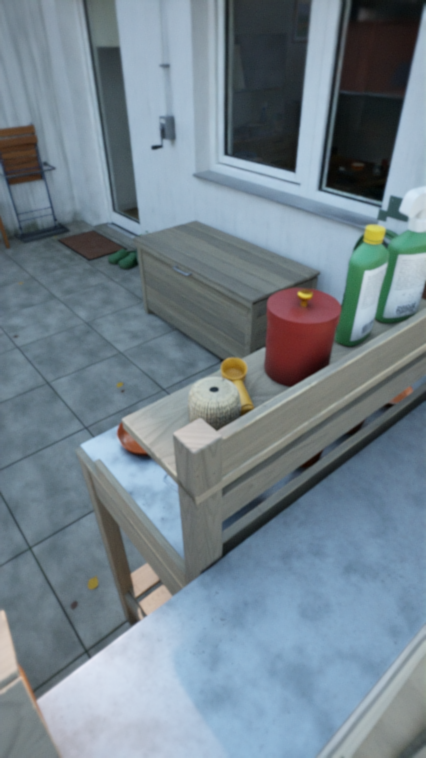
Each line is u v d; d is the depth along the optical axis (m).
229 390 0.622
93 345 2.987
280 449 0.711
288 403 0.613
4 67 3.900
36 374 2.740
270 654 0.586
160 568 0.901
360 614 0.625
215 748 0.509
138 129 3.477
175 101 3.017
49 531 1.874
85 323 3.215
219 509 0.624
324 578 0.667
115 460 1.041
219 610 0.632
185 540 0.676
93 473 1.015
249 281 2.438
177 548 0.862
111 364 2.815
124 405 2.503
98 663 0.580
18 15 3.789
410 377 0.902
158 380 2.680
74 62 3.987
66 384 2.659
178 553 0.854
